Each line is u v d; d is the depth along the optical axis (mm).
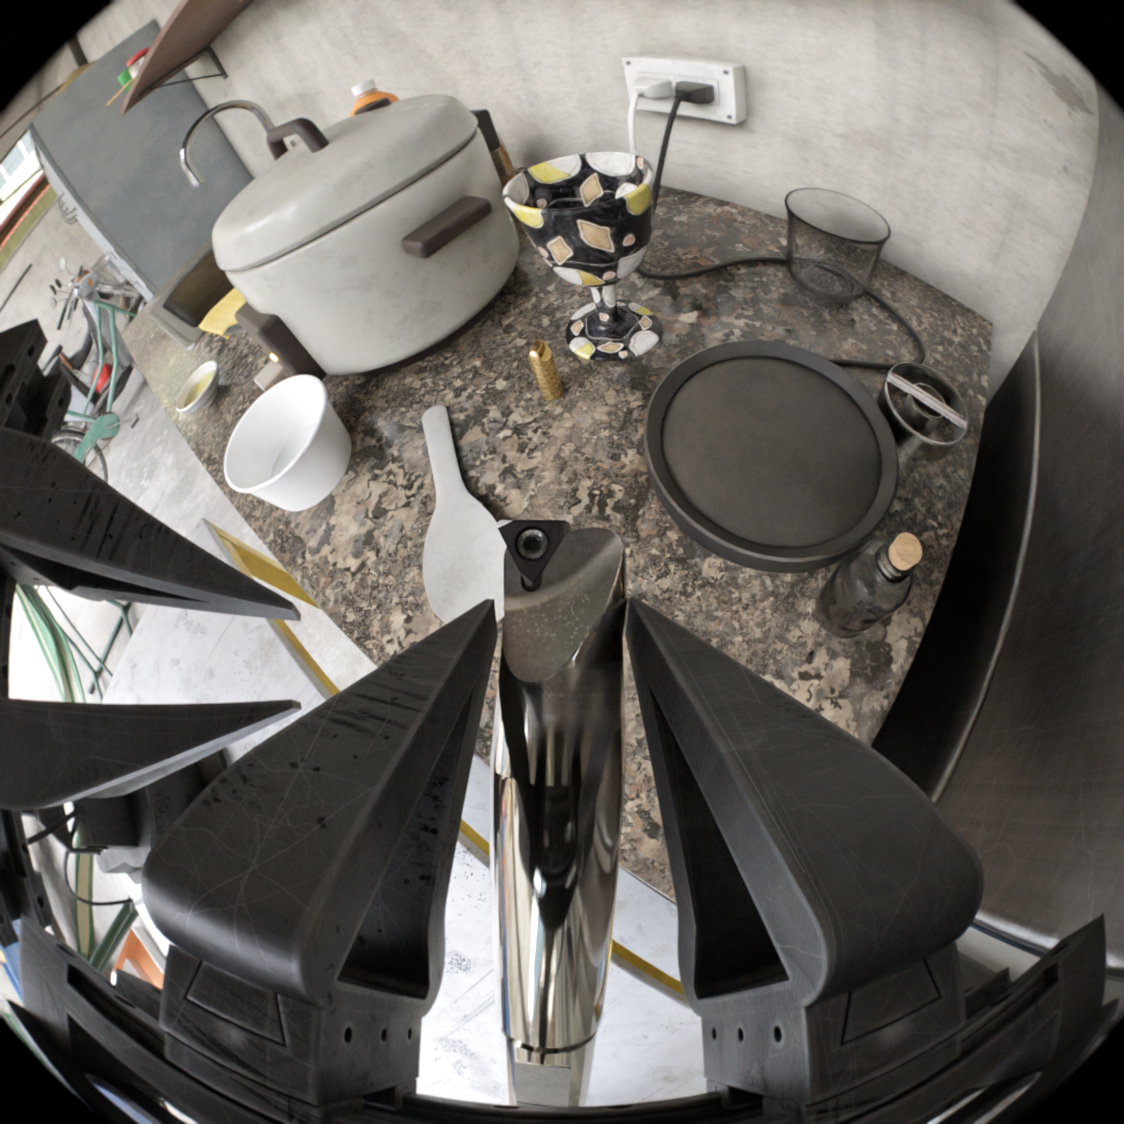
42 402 69
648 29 259
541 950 76
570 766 80
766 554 274
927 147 216
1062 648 125
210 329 587
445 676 67
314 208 238
